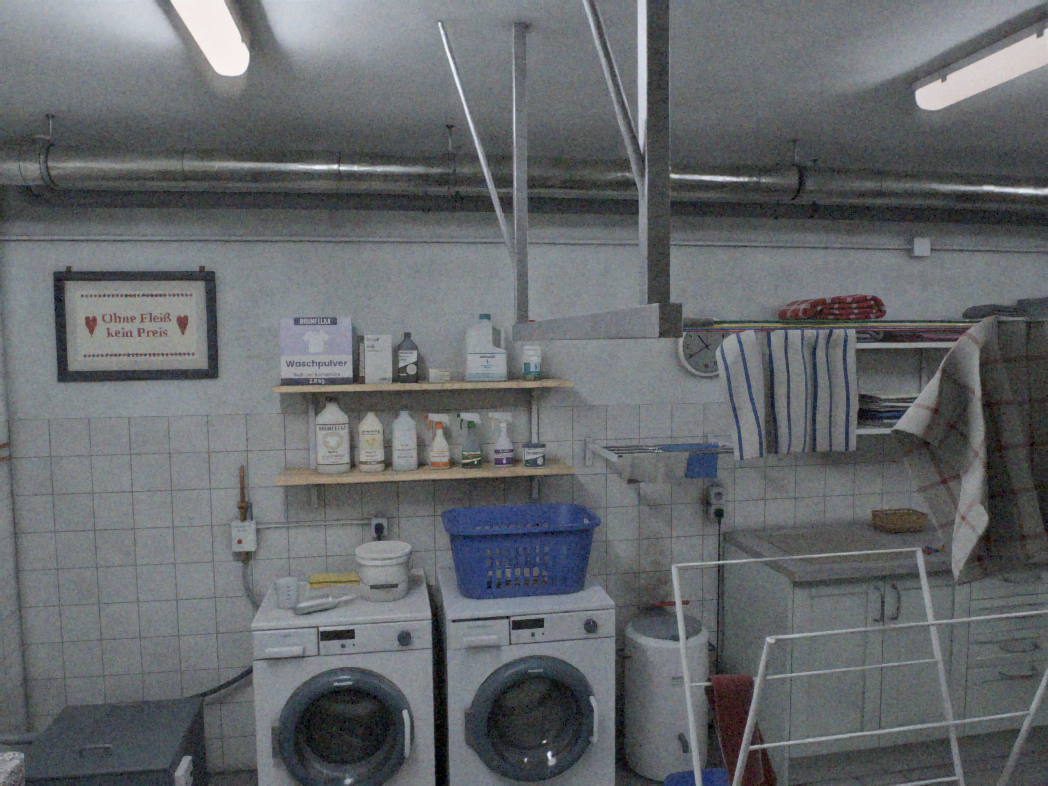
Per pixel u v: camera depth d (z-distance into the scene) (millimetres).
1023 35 1812
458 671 2643
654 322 883
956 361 1037
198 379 3044
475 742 2632
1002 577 3070
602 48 889
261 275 3060
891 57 2021
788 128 2718
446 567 3174
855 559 2990
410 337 3042
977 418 1005
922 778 3044
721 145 2957
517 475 3041
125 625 3056
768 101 2407
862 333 3246
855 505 3571
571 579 2814
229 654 3132
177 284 2997
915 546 3172
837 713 2980
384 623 2609
